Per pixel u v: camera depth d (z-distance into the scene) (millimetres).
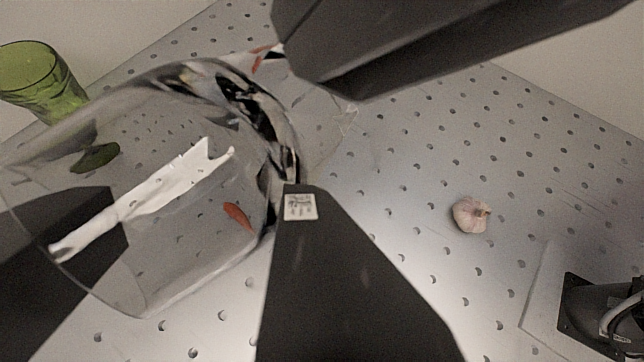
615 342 371
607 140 556
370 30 60
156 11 531
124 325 359
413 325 51
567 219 476
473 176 496
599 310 355
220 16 609
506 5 64
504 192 487
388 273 63
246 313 377
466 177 493
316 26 69
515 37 63
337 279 60
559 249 443
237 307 379
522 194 489
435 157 505
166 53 553
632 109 535
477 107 563
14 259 64
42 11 401
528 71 591
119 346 350
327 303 55
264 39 592
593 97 558
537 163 519
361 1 62
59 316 76
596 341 388
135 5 496
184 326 365
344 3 64
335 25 66
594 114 579
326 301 55
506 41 64
